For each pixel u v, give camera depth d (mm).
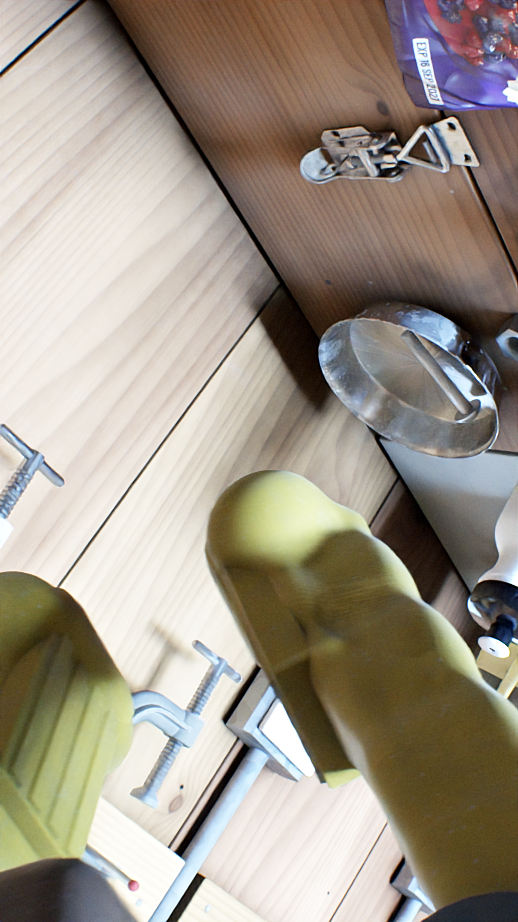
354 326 839
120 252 750
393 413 883
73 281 724
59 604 158
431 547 1067
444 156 655
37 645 153
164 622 817
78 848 139
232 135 754
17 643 152
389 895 1087
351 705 119
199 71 718
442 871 93
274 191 780
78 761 148
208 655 785
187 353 806
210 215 808
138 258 763
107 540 769
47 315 711
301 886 975
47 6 679
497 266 718
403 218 730
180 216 787
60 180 706
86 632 160
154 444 792
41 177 695
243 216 824
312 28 634
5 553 705
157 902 808
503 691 917
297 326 892
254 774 879
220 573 155
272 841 937
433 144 649
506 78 535
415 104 591
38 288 703
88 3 703
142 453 784
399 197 716
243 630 160
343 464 954
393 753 108
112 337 753
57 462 730
